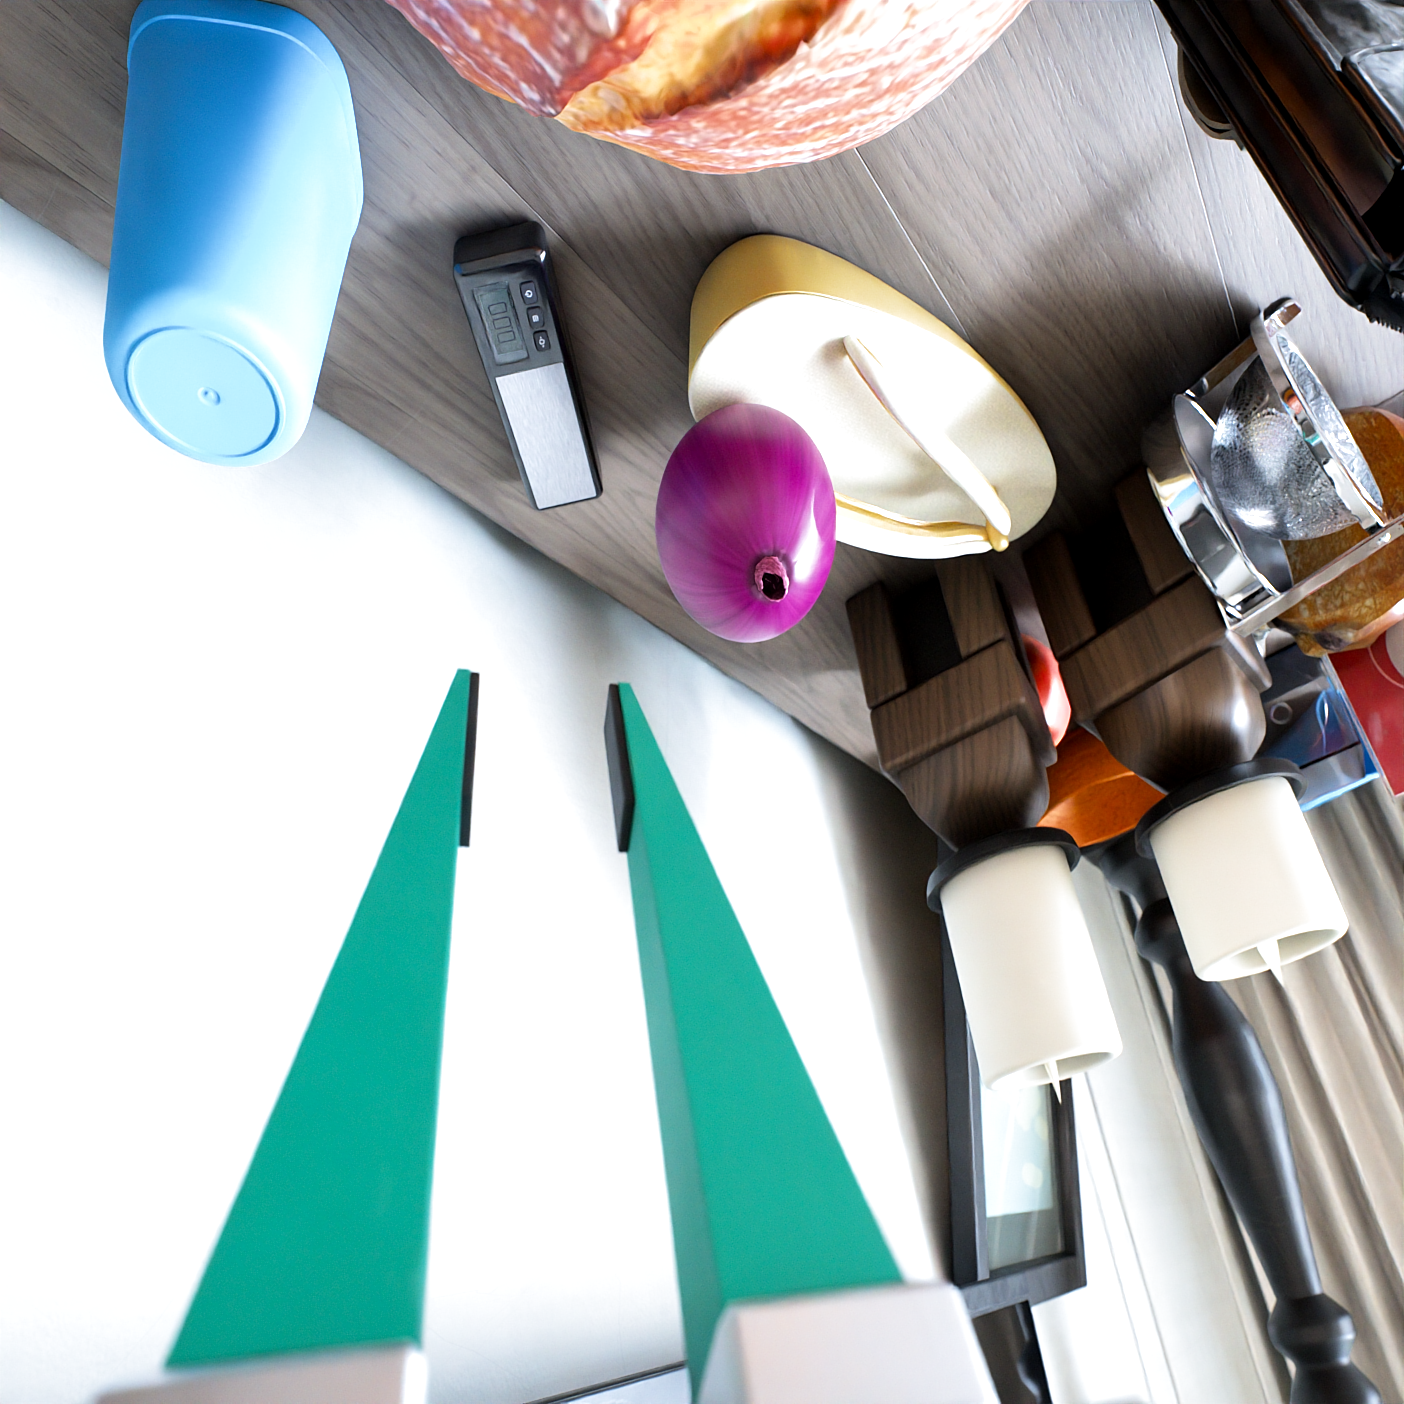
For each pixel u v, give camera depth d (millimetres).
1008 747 447
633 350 364
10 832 252
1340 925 392
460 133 289
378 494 415
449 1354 301
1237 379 436
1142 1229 948
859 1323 85
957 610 476
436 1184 319
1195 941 419
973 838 462
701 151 228
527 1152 355
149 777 288
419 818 131
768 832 599
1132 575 485
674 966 119
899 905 731
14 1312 218
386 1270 82
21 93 260
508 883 396
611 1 173
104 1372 228
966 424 409
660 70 195
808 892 614
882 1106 594
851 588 514
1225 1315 1093
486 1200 333
